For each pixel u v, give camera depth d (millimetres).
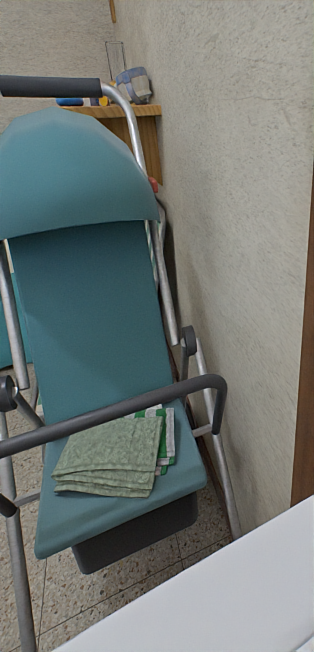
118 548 831
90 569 819
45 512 611
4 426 665
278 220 432
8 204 570
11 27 1459
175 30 698
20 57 1502
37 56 1522
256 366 603
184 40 656
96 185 601
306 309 381
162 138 1012
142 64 1097
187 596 93
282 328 477
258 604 91
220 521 1100
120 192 632
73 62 1577
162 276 801
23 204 563
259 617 89
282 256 439
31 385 1674
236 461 863
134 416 733
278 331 491
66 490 644
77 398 739
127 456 647
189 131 733
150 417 722
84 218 582
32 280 711
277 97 383
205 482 670
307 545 103
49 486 653
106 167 617
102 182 607
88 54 1588
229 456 926
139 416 733
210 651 84
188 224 895
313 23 306
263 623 88
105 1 1545
